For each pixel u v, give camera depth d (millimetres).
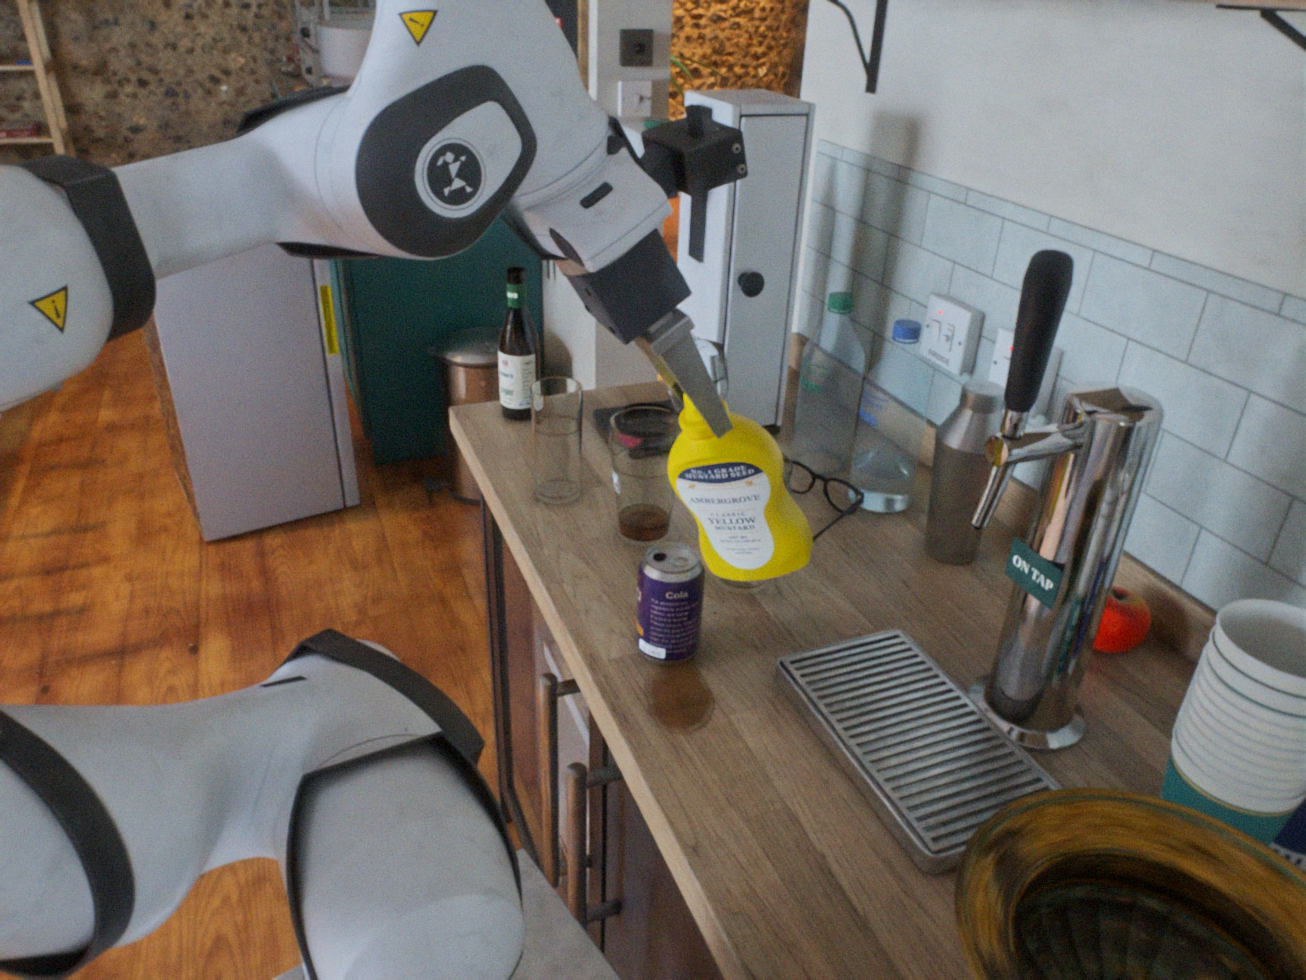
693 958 913
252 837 524
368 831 469
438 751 532
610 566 1130
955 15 1216
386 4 523
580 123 582
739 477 780
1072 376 1118
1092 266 1067
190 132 5762
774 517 806
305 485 2885
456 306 3119
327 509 2958
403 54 514
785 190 1261
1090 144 1054
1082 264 1080
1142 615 988
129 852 423
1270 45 856
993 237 1203
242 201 571
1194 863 581
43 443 3321
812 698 902
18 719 430
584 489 1289
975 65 1197
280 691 522
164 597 2576
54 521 2887
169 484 3105
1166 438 1012
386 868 454
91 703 2213
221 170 560
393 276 2999
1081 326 1095
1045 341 697
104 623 2470
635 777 858
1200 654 1000
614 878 1150
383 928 436
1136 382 1036
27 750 416
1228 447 947
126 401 3642
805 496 1294
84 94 5483
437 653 2414
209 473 2711
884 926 721
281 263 2576
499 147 533
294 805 481
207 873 1824
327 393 2800
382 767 504
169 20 5475
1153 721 929
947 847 758
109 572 2668
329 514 2979
